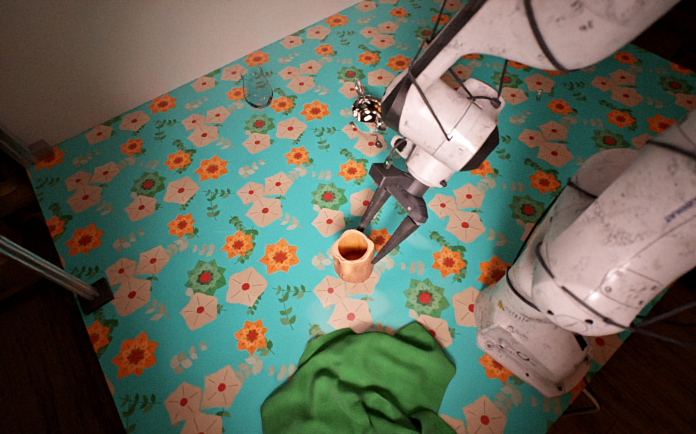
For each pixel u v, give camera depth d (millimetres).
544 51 328
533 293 409
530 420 623
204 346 715
